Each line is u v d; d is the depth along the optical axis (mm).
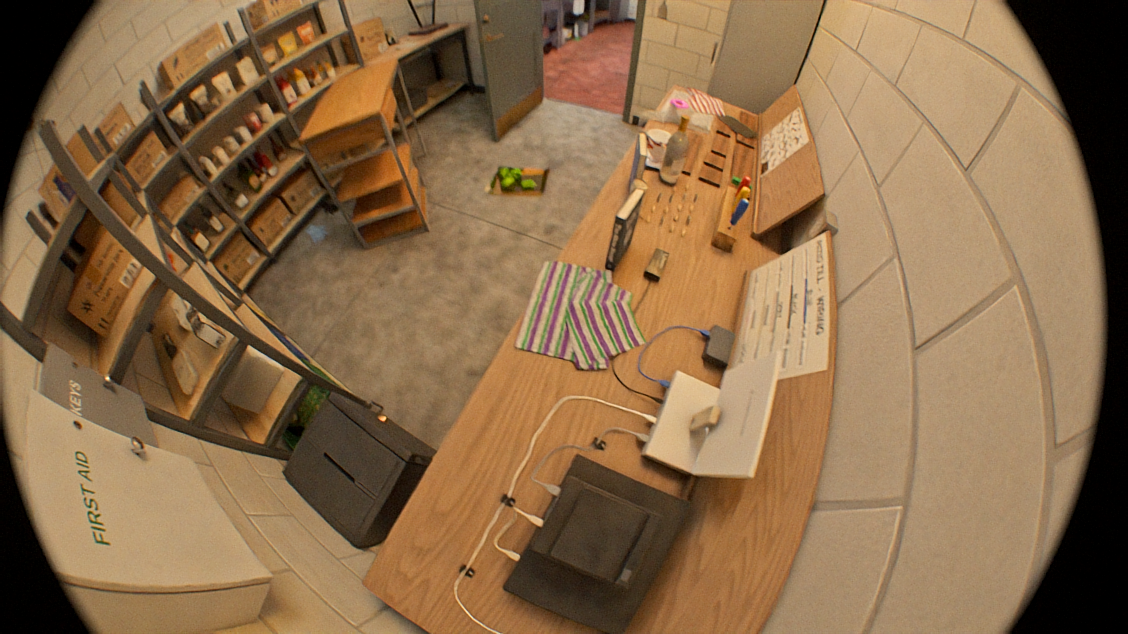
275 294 1994
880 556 200
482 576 592
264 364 1018
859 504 294
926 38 186
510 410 778
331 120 1329
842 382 474
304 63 1741
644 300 915
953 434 175
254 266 1988
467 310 1896
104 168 283
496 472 708
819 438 440
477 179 2451
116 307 393
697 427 654
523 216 2239
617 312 872
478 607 554
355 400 1476
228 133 1482
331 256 2134
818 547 324
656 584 541
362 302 1937
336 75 1866
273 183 1816
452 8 2349
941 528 130
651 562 532
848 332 507
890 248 415
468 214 2264
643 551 444
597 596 503
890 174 426
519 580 522
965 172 193
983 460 111
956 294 224
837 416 449
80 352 251
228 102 1147
